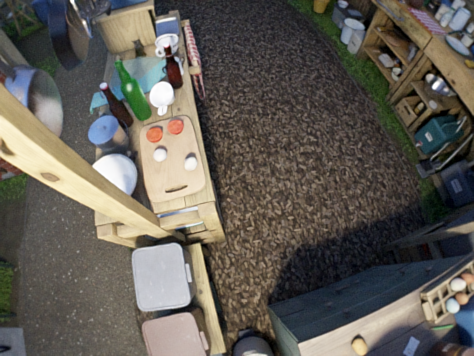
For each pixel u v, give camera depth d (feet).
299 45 8.014
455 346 1.447
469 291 1.807
